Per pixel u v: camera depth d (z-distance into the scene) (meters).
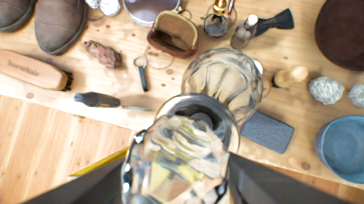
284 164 0.365
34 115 1.180
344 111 0.366
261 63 0.383
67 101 0.402
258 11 0.392
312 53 0.378
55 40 0.381
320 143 0.317
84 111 0.398
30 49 0.417
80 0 0.390
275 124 0.341
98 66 0.404
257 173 0.052
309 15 0.385
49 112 1.176
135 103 0.392
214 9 0.301
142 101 0.392
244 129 0.346
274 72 0.380
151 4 0.385
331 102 0.345
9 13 0.393
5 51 0.372
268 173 0.051
